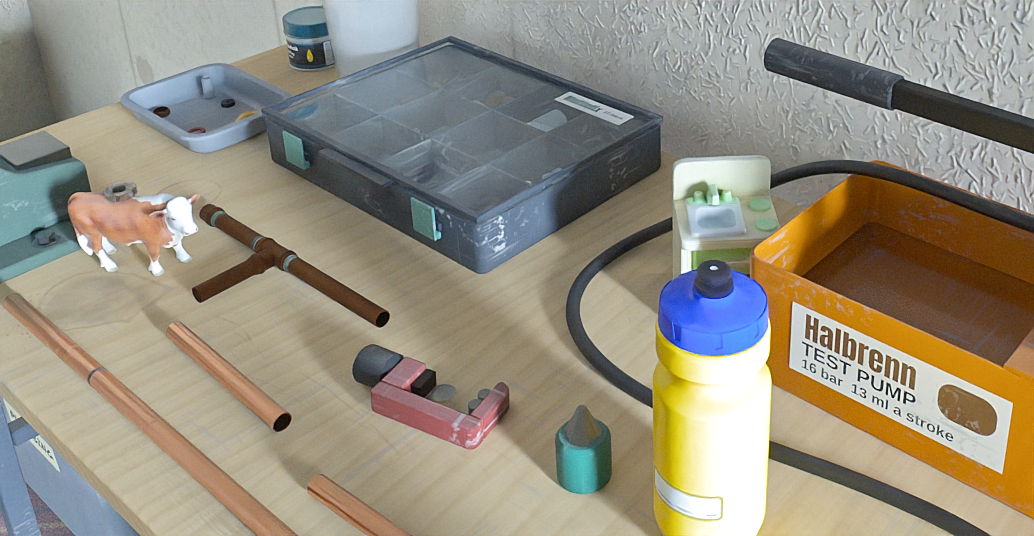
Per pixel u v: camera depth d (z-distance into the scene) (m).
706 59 1.184
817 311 0.818
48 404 0.848
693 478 0.679
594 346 0.900
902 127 1.053
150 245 0.985
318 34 1.384
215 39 1.880
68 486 1.637
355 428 0.828
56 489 1.698
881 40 1.037
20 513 1.254
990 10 0.958
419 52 1.315
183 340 0.899
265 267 1.002
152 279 0.996
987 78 0.980
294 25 1.375
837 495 0.774
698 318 0.649
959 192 0.889
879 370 0.797
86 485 1.562
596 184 1.101
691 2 1.173
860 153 1.094
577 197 1.083
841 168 0.959
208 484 0.762
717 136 1.209
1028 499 0.749
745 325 0.647
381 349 0.865
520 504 0.763
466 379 0.879
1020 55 0.953
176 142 1.229
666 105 1.244
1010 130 0.773
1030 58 0.948
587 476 0.764
